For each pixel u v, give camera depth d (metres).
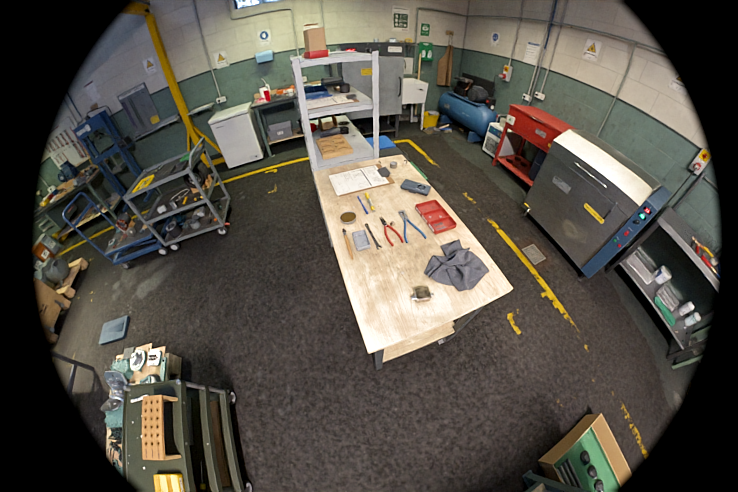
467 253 0.858
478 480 0.782
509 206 2.291
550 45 1.732
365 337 0.657
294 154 3.108
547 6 1.451
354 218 0.987
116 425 0.631
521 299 1.546
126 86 1.651
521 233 2.015
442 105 3.641
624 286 1.521
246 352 1.301
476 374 1.215
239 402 1.074
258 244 1.946
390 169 1.278
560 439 0.844
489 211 2.226
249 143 2.765
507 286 0.760
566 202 1.572
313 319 1.489
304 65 0.849
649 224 1.387
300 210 2.245
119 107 1.772
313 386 1.189
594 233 1.364
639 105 1.131
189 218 2.014
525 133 2.168
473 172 2.739
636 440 0.653
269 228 2.081
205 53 1.967
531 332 1.363
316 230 2.053
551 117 2.055
